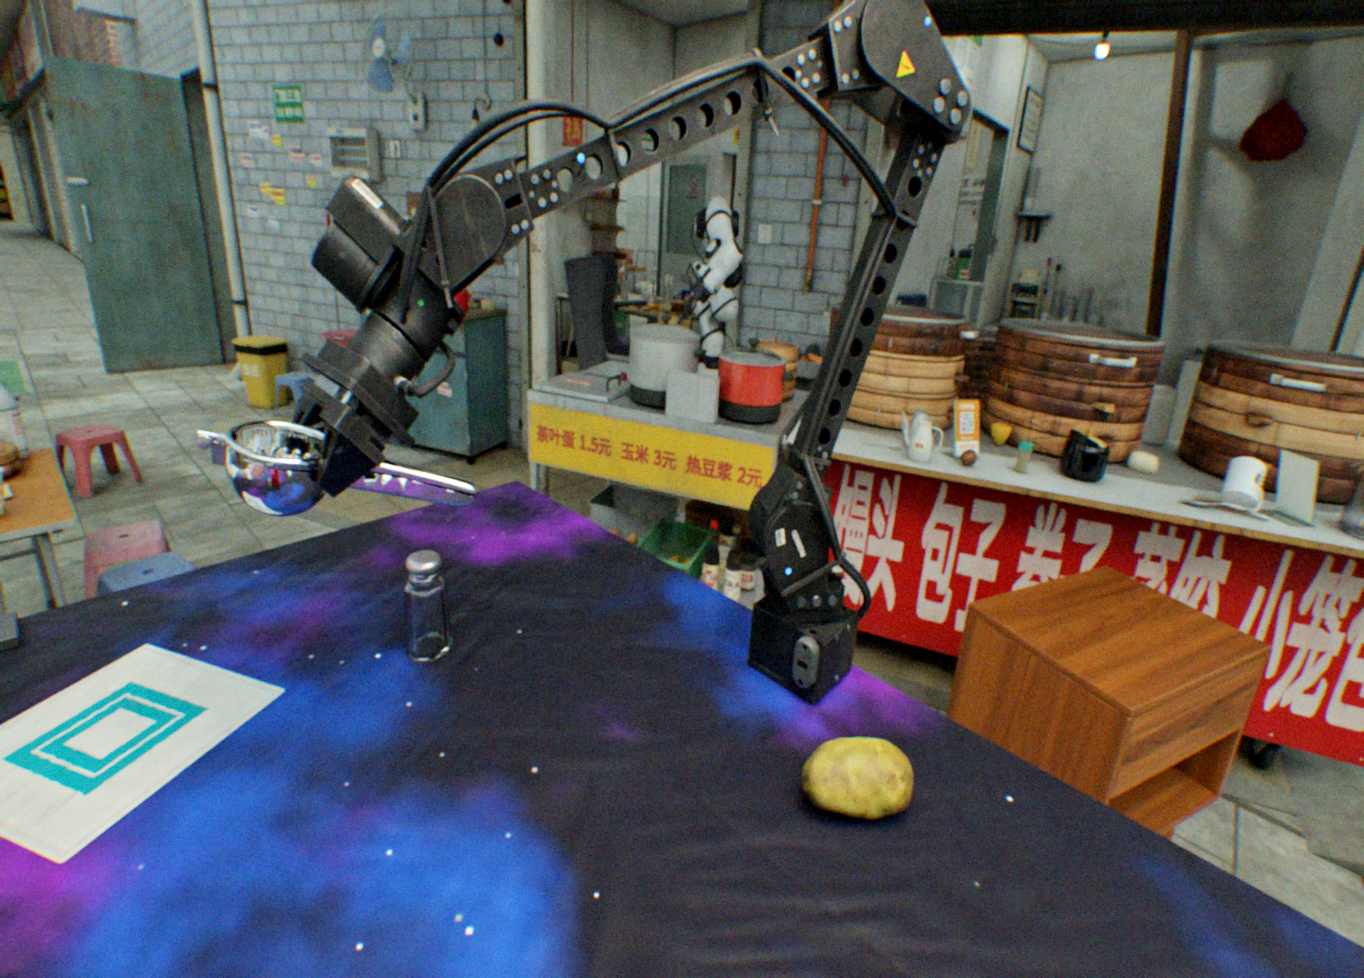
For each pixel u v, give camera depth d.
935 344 2.187
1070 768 1.390
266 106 4.598
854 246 3.336
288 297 4.971
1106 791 1.322
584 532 1.043
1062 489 1.833
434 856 0.500
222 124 4.821
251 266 5.037
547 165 0.536
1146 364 1.999
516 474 4.063
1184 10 2.661
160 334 5.738
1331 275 2.845
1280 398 1.879
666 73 8.044
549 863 0.501
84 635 0.714
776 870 0.510
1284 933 0.492
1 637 0.679
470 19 3.868
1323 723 1.942
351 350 0.515
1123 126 5.108
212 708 0.625
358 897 0.466
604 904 0.474
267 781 0.553
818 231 3.434
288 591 0.824
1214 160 4.772
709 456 2.216
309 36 4.320
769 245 3.545
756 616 0.730
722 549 2.581
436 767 0.580
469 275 0.524
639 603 0.858
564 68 6.933
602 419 2.337
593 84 7.258
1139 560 2.018
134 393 5.073
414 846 0.506
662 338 2.228
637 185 12.837
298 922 0.446
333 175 4.389
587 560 0.957
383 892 0.470
